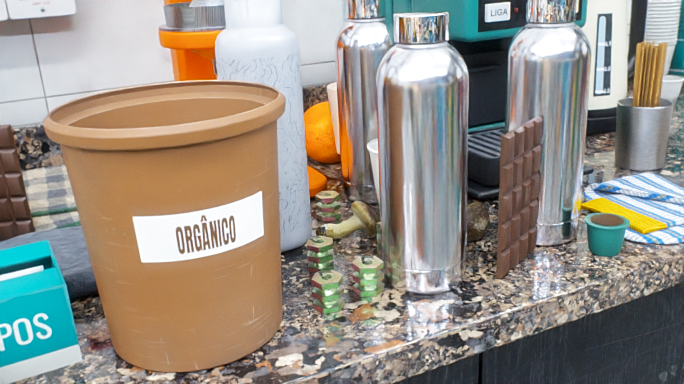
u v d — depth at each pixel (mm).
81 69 879
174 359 440
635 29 1015
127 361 457
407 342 468
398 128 487
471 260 583
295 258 605
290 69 570
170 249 408
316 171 779
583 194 719
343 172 730
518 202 544
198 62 831
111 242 415
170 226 403
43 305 443
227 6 560
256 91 498
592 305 539
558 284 534
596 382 615
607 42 912
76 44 868
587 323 585
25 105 863
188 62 826
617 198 677
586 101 567
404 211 507
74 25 861
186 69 828
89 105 482
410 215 506
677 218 622
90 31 871
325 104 847
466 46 873
